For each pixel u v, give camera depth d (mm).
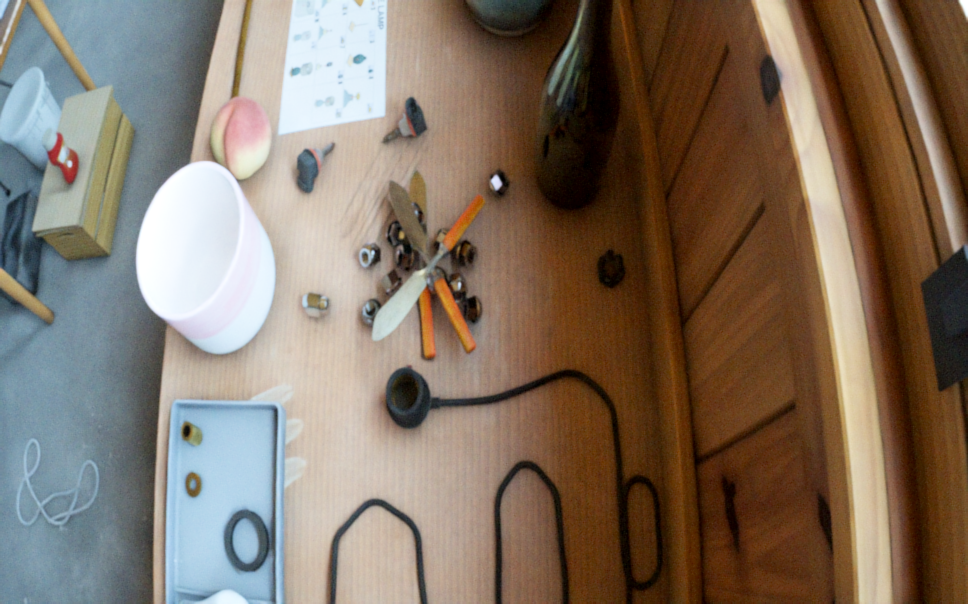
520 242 652
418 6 756
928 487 207
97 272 1586
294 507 567
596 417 594
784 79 285
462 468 581
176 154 1706
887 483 218
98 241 1529
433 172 678
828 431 243
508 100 707
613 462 580
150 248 541
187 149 1710
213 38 1849
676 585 515
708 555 476
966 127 200
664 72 575
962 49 194
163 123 1747
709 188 473
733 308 431
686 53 504
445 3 757
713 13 429
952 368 190
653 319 606
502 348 617
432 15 750
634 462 580
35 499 1348
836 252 254
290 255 650
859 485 220
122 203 1659
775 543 347
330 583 545
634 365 610
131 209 1651
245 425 589
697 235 509
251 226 548
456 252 627
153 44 1863
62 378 1479
